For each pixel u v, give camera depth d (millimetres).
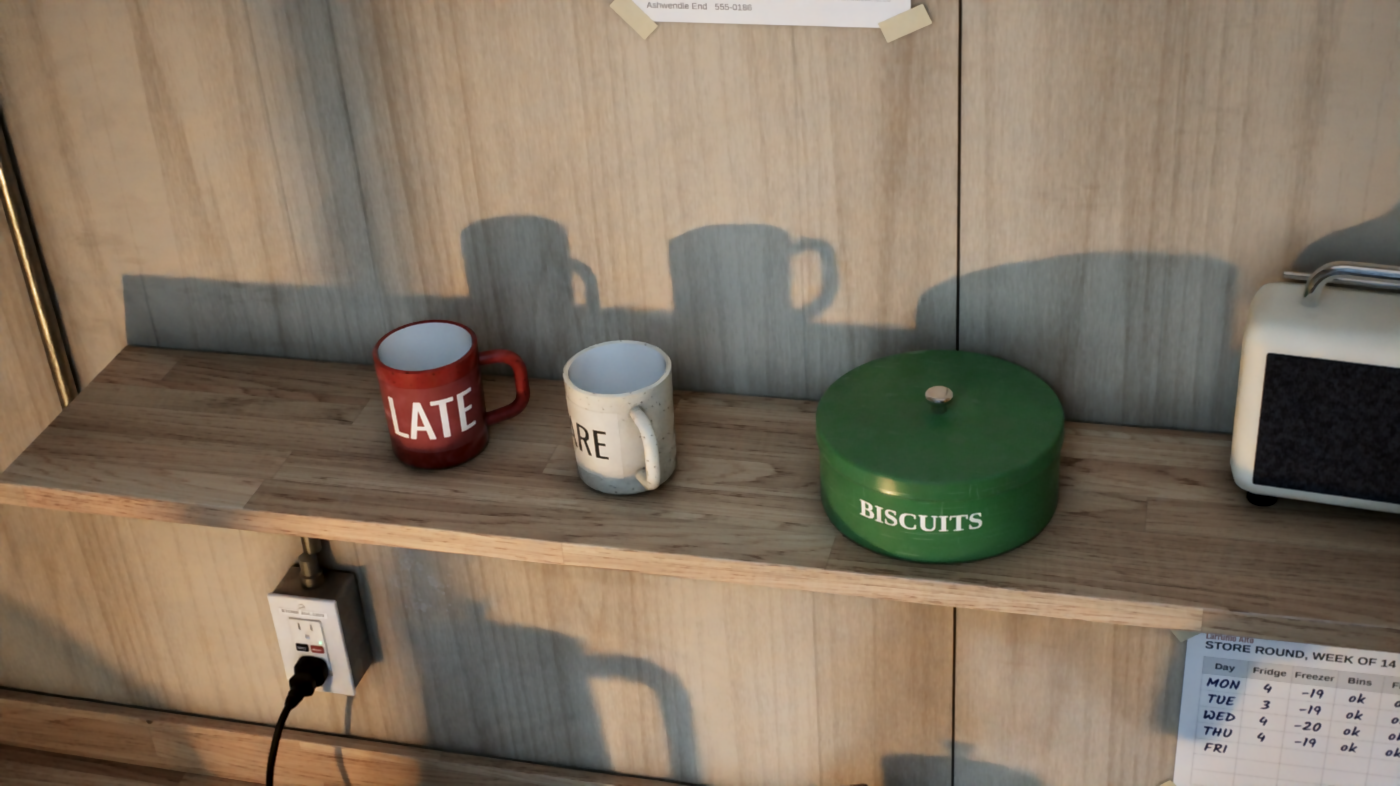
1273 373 1265
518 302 1536
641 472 1392
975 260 1404
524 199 1481
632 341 1425
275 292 1598
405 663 1800
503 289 1533
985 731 1653
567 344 1546
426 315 1568
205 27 1473
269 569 1780
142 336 1665
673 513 1389
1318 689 1531
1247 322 1291
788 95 1372
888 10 1315
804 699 1689
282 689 1867
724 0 1343
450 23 1414
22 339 1705
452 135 1467
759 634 1661
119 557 1827
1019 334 1429
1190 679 1560
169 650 1881
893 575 1306
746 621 1657
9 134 1582
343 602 1730
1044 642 1582
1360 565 1276
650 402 1373
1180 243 1353
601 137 1433
